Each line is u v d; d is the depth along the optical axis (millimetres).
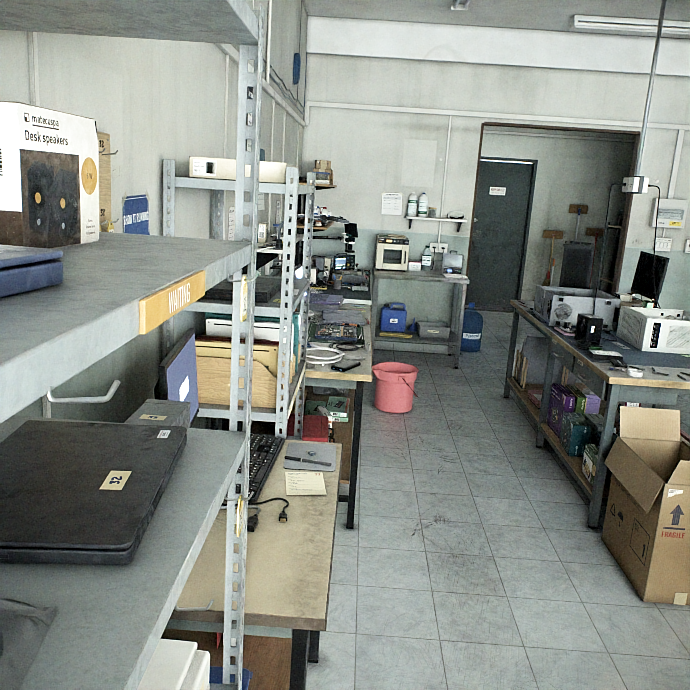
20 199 735
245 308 889
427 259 6351
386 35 5975
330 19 5961
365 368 3042
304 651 1323
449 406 5044
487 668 2277
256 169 1020
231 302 2155
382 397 4811
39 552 715
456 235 6420
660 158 6204
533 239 9060
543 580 2824
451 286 6531
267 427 3696
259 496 1743
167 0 775
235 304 1094
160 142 2026
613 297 4234
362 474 3750
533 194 8925
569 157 8809
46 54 1288
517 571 2879
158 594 684
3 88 1146
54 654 590
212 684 1250
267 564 1437
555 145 8781
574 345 3709
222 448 1064
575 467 3603
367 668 2240
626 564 2897
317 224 5188
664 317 4023
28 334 390
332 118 6219
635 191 3883
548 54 5967
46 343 376
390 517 3280
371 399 5089
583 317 3784
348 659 2277
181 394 1816
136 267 694
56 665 577
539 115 6155
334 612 2522
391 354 6514
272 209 4569
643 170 6233
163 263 739
